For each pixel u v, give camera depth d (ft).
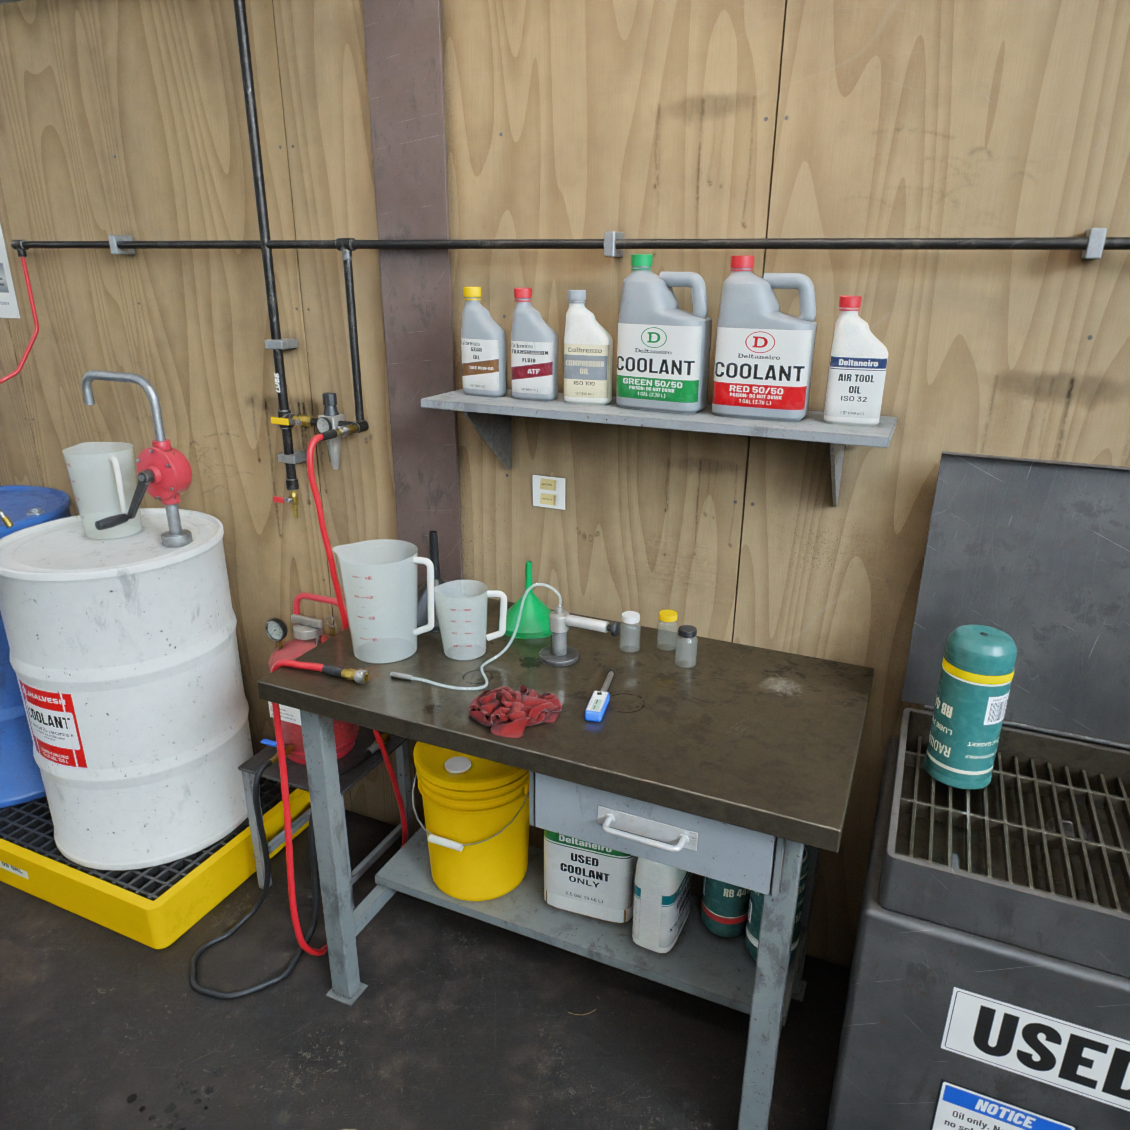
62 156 7.810
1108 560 5.074
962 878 4.150
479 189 6.252
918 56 4.899
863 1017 4.593
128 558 7.010
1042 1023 4.165
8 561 6.915
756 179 5.459
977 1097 4.454
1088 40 4.566
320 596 7.508
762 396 5.328
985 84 4.812
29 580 6.545
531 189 6.090
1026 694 5.423
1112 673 5.196
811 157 5.290
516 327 5.965
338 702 5.504
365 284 6.912
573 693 5.635
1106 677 5.214
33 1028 6.520
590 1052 6.364
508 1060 6.294
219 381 7.895
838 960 7.110
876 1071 4.671
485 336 6.068
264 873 7.917
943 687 5.059
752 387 5.336
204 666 7.419
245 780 7.568
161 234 7.622
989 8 4.696
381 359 7.079
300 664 5.903
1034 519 5.188
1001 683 4.861
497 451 6.624
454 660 6.089
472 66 5.983
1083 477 5.034
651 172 5.713
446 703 5.492
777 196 5.440
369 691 5.637
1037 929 4.074
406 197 6.407
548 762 4.934
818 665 6.063
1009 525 5.252
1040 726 5.430
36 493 8.936
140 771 7.233
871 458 5.715
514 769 6.551
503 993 6.872
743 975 6.172
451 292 6.530
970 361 5.287
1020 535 5.239
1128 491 4.956
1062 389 5.131
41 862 7.600
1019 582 5.298
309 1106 5.937
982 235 5.049
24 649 6.869
